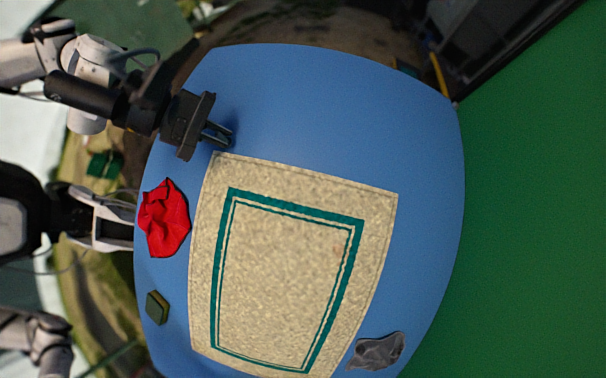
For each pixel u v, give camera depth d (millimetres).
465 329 138
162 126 152
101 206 205
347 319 245
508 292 90
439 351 161
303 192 276
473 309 148
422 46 1039
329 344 235
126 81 55
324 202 274
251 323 241
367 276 257
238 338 234
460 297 198
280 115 299
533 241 73
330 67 319
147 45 611
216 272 255
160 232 258
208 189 275
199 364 212
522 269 80
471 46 468
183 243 264
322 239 266
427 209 277
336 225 269
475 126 244
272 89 308
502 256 132
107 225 236
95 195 193
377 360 190
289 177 279
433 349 180
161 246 257
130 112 99
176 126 168
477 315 131
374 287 254
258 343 233
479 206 227
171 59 1002
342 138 293
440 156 293
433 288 253
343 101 305
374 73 321
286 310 248
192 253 258
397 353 197
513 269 98
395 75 323
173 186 273
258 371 218
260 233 266
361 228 269
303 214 271
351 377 218
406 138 296
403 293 254
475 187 248
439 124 306
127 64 536
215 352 222
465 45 500
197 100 181
